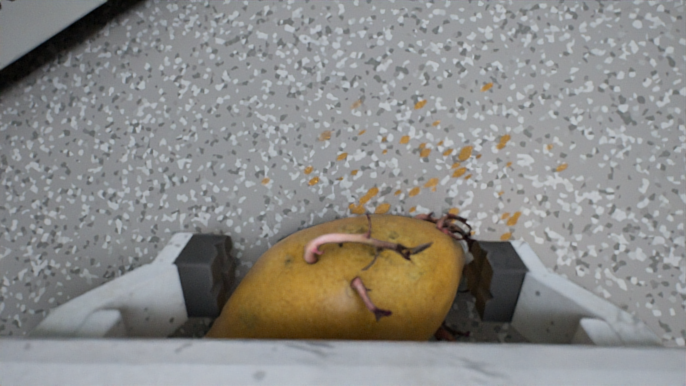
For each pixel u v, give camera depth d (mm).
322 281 99
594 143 145
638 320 81
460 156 149
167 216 159
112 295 82
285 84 160
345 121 156
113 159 164
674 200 140
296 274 101
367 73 157
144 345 62
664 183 141
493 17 155
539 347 65
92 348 61
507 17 154
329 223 120
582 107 147
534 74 150
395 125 153
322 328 96
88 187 164
